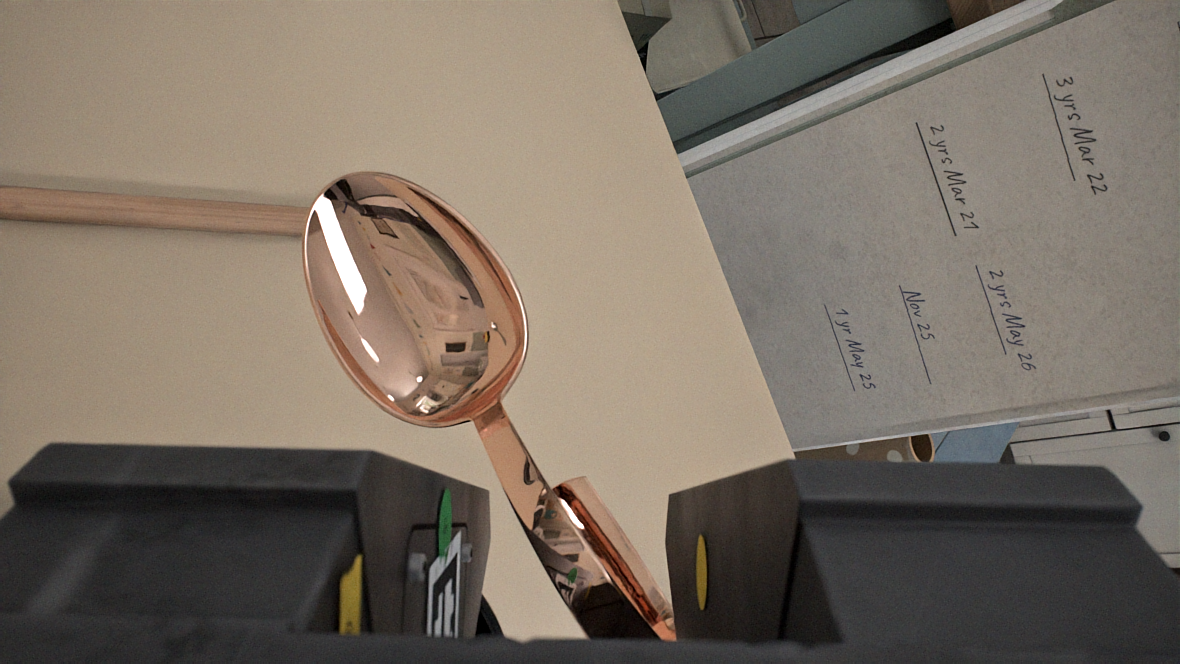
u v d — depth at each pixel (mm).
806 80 813
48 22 293
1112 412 2740
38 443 264
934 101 602
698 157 736
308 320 340
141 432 286
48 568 56
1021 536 62
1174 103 521
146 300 297
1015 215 594
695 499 118
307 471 63
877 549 60
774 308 730
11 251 270
